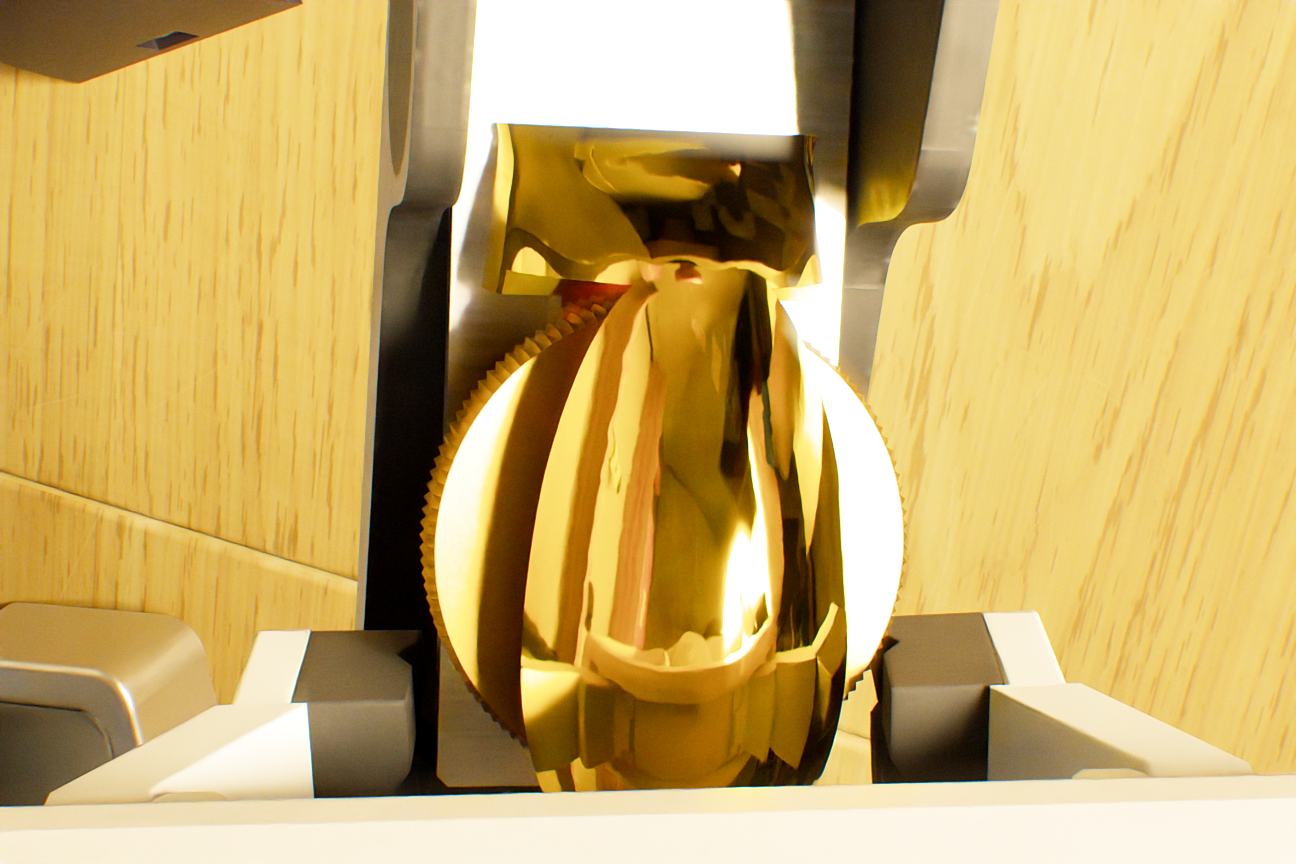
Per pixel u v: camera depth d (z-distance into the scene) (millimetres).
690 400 182
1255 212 432
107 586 552
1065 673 481
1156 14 424
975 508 473
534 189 196
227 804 162
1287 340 439
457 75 183
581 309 199
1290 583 458
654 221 189
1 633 544
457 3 181
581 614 183
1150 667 474
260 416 520
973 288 455
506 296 206
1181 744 182
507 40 204
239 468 527
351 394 510
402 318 211
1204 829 154
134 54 487
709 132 199
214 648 549
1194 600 465
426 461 218
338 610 533
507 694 196
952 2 187
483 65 203
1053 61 433
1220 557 460
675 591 179
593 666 182
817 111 210
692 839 155
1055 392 458
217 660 550
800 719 185
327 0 476
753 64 208
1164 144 433
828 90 209
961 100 191
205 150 498
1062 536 469
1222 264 438
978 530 475
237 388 519
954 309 458
